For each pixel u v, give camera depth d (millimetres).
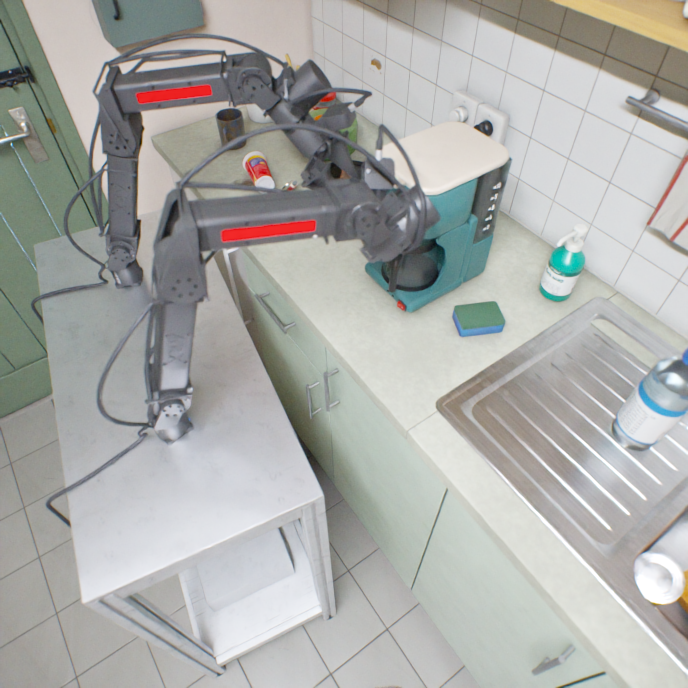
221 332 1067
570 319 1104
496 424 953
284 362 1522
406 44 1364
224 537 802
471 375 1019
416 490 1074
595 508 850
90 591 753
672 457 906
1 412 1983
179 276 633
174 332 722
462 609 1178
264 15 1592
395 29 1373
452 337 1081
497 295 1156
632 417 865
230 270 1460
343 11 1518
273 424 928
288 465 877
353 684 1445
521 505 851
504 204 1334
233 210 631
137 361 1022
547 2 992
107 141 874
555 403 980
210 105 1679
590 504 854
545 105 1101
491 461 897
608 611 748
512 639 1002
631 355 1050
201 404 957
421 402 980
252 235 649
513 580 874
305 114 891
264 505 833
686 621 887
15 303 1742
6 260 1631
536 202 1242
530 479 878
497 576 924
